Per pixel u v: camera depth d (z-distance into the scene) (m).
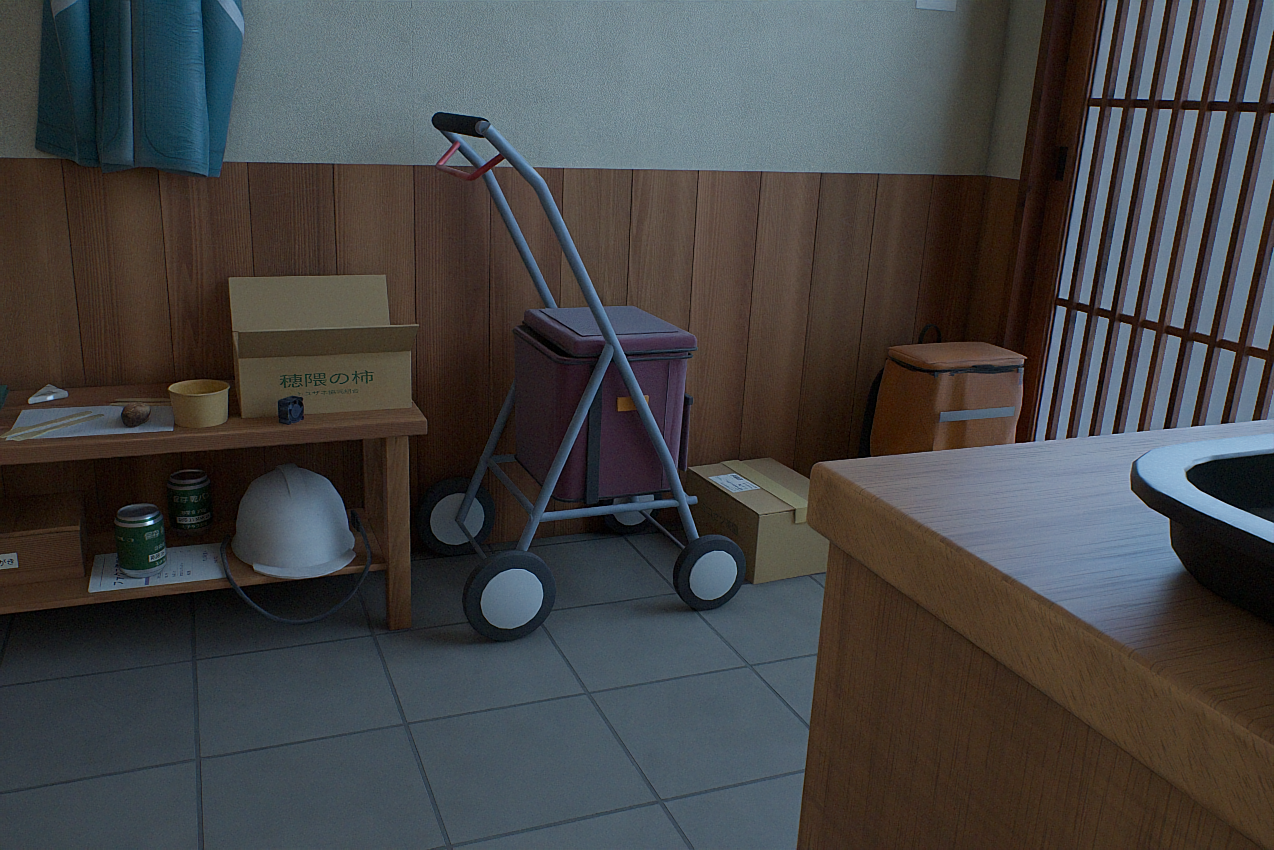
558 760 1.599
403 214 2.076
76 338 1.928
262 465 2.116
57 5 1.680
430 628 1.971
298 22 1.911
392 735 1.642
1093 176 2.314
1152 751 0.198
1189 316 2.116
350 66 1.964
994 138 2.511
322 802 1.483
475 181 2.108
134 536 1.791
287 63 1.924
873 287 2.522
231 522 2.075
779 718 1.734
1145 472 0.236
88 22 1.714
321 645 1.895
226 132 1.871
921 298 2.581
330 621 1.980
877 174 2.437
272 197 1.980
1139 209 2.224
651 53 2.163
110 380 1.969
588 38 2.108
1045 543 0.252
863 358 2.570
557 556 2.301
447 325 2.171
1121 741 0.205
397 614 1.951
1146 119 2.177
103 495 2.023
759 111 2.286
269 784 1.515
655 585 2.185
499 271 2.179
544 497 1.918
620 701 1.762
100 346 1.946
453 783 1.536
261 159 1.954
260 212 1.980
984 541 0.252
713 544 2.046
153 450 1.697
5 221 1.834
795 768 1.606
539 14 2.060
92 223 1.884
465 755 1.601
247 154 1.943
